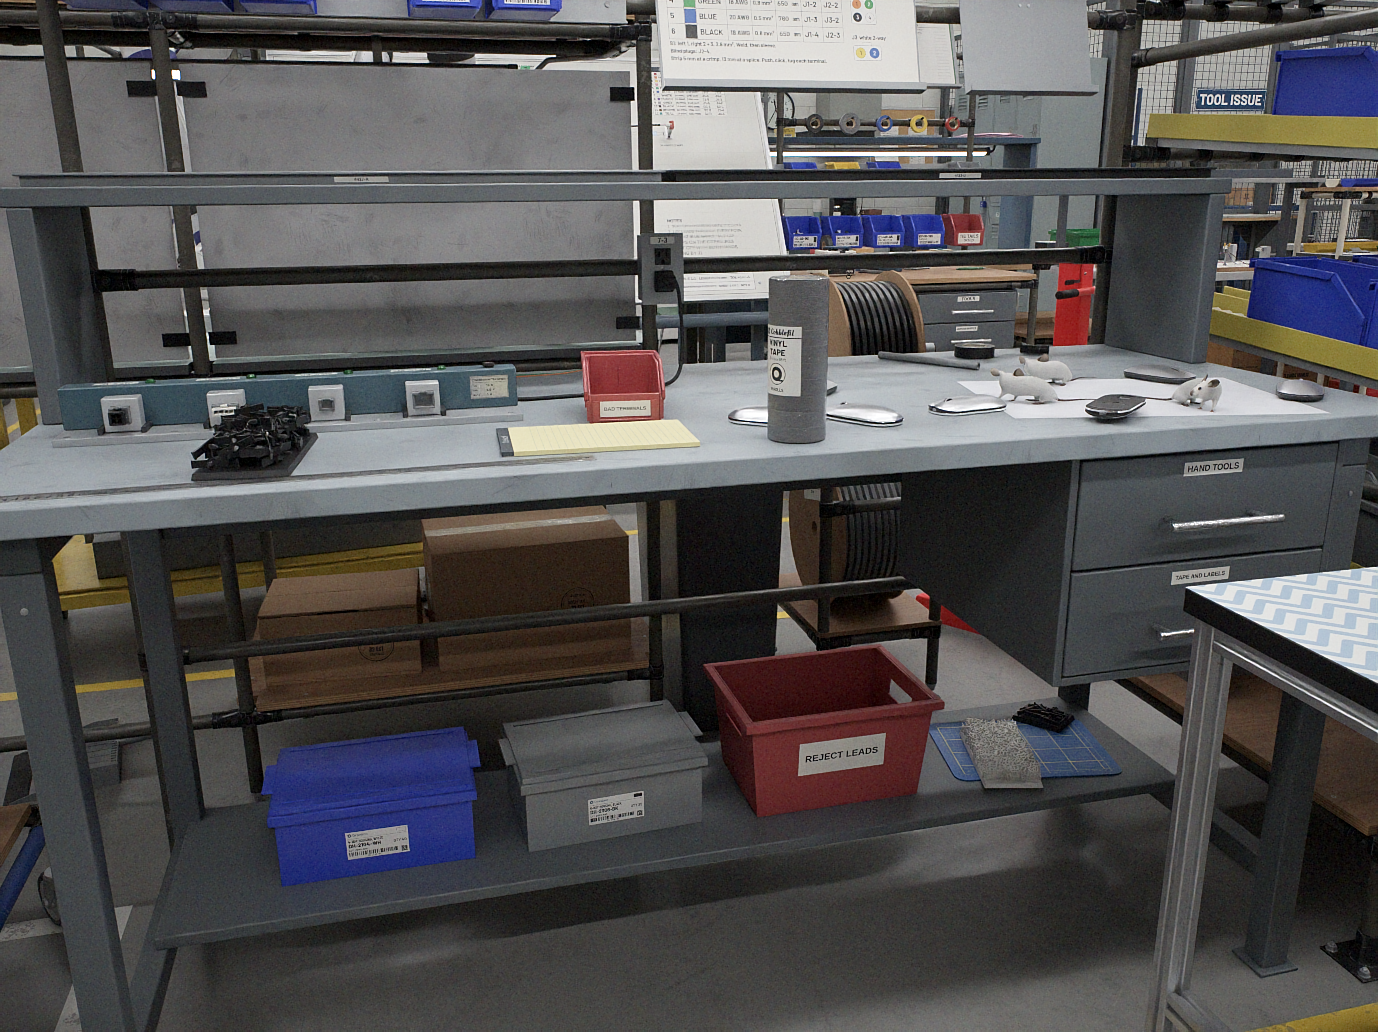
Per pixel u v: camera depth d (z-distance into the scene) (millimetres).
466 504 1221
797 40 1837
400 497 1201
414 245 2104
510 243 2146
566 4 1777
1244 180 4921
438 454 1319
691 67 1795
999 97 7910
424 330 2149
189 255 1984
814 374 1334
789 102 9381
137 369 2006
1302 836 1745
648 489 1269
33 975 1822
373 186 1526
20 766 2480
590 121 2124
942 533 1818
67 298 1559
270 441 1223
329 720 2691
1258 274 2017
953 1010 1726
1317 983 1778
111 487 1184
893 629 2676
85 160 1932
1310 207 7784
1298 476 1545
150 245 1992
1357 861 2096
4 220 1925
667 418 1513
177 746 1840
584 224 2172
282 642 1941
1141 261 2036
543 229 2155
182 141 2606
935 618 2699
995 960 1837
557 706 2753
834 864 2101
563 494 1246
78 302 1613
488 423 1491
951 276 4359
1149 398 1616
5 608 1177
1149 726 2624
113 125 1928
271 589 2403
